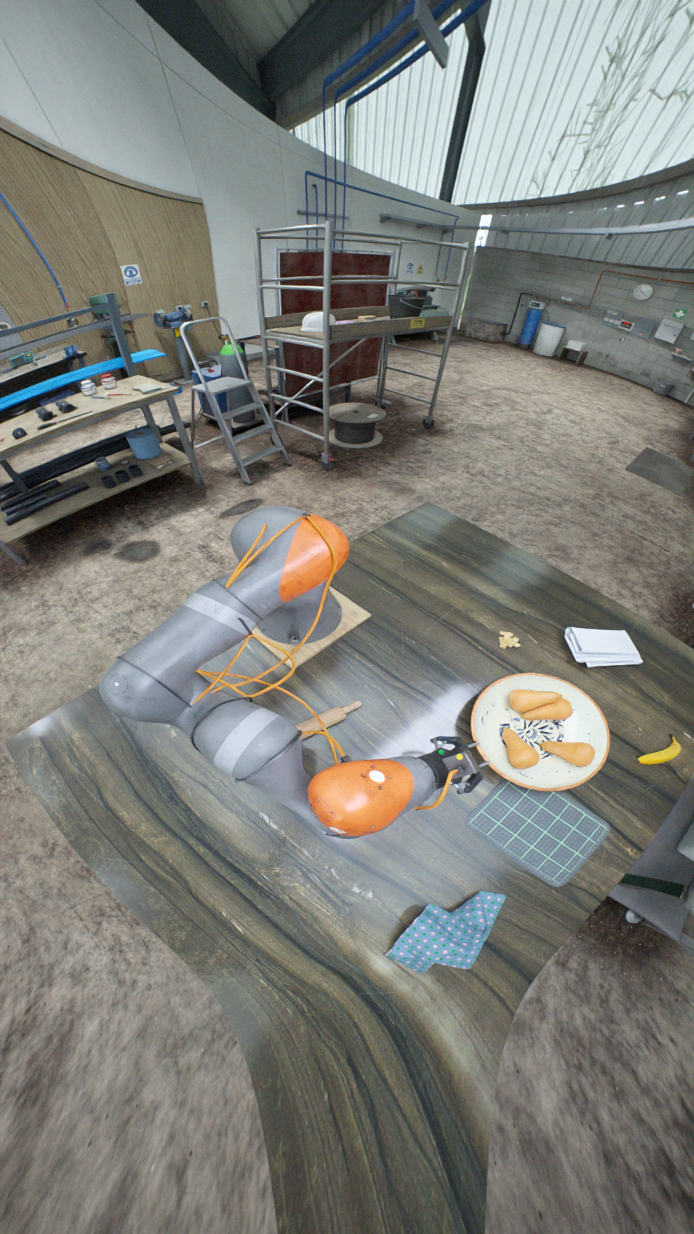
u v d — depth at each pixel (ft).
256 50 16.362
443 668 3.185
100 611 6.282
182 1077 2.502
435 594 3.707
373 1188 1.272
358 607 3.510
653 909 2.892
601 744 2.594
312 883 2.096
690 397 16.621
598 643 3.183
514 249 15.266
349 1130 1.314
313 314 6.554
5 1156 2.407
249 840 2.264
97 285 8.595
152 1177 2.345
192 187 7.955
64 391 10.666
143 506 8.192
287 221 10.124
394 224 12.535
